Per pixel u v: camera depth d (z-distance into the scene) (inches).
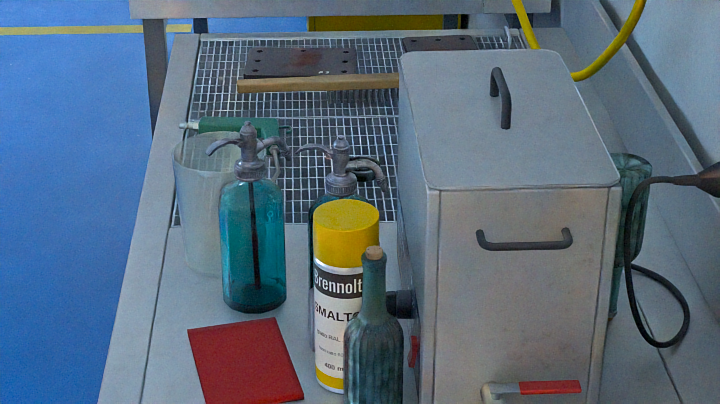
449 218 46.90
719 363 55.25
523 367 50.21
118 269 129.82
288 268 62.04
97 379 113.55
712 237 58.30
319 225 49.97
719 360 55.45
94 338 119.11
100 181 146.59
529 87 54.23
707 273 59.14
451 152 48.80
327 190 55.16
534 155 48.60
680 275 61.55
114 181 146.60
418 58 57.02
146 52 98.31
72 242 134.52
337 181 54.78
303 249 63.62
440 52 57.65
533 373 50.37
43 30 188.33
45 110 163.63
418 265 50.44
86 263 130.82
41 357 116.44
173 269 61.94
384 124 77.64
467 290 48.40
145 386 53.75
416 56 57.23
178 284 60.75
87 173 148.33
